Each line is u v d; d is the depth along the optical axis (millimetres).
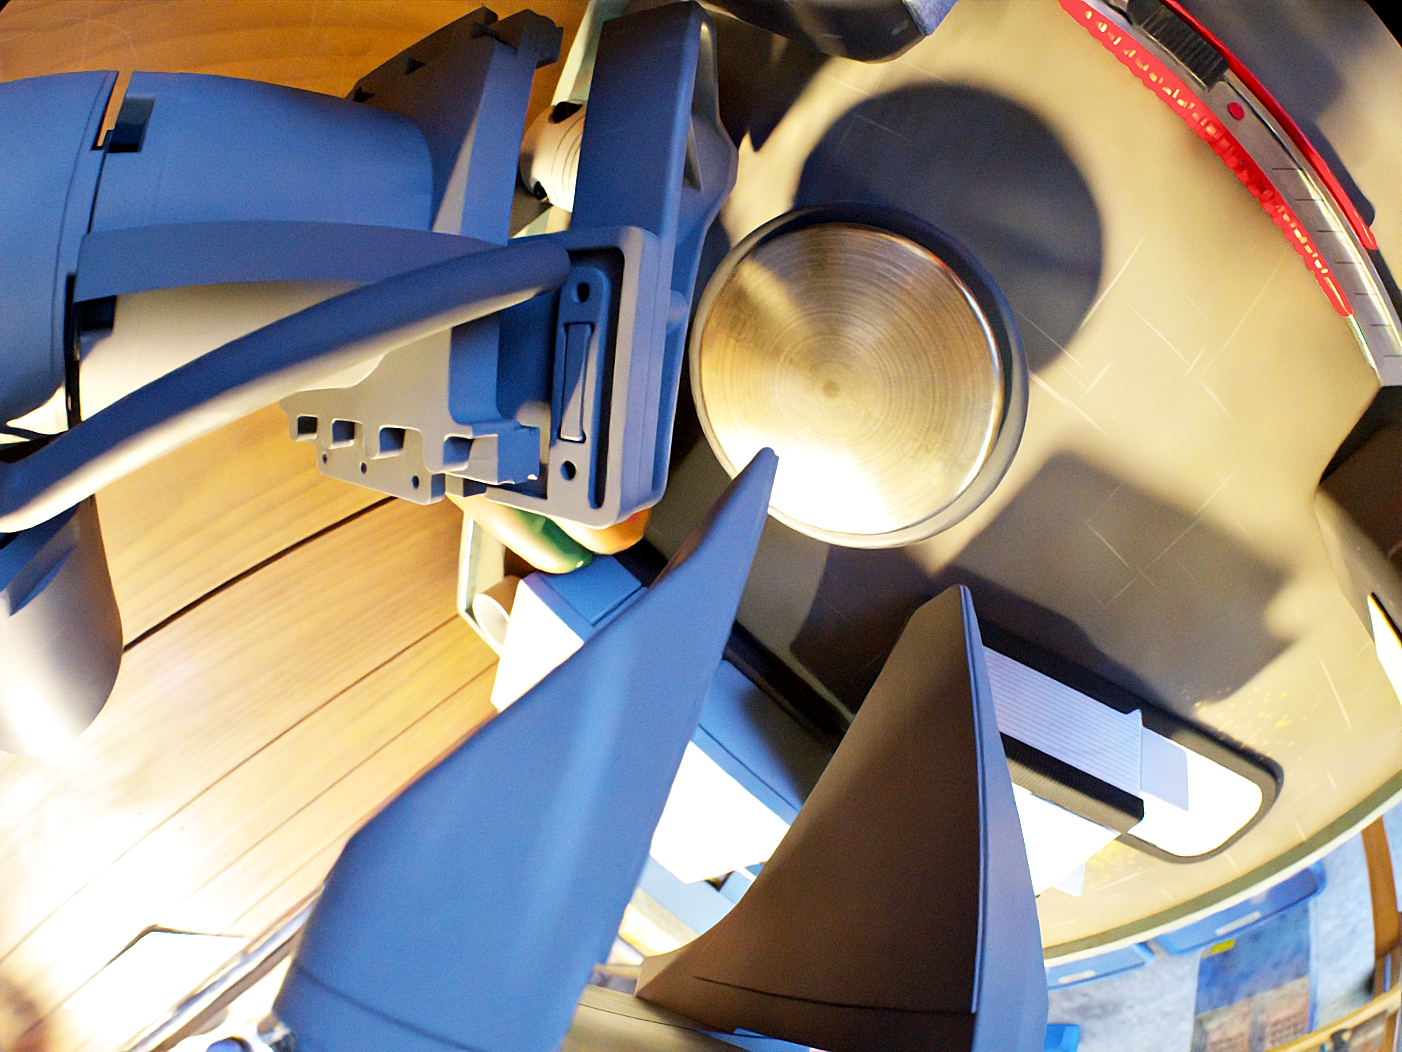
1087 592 140
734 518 65
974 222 114
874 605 191
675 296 97
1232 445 94
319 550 248
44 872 108
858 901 69
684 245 112
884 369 113
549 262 68
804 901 79
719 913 826
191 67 54
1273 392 79
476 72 57
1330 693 85
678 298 98
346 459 102
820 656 216
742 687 212
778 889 87
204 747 234
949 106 99
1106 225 92
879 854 71
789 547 201
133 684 164
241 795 294
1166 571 121
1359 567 54
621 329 77
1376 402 52
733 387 139
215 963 364
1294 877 527
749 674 219
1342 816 81
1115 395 112
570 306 80
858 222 105
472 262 57
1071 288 107
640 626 50
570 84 143
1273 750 106
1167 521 116
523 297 67
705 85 89
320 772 388
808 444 133
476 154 62
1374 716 69
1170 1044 1201
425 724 531
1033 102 85
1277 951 548
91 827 150
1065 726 134
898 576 180
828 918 72
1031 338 120
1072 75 74
